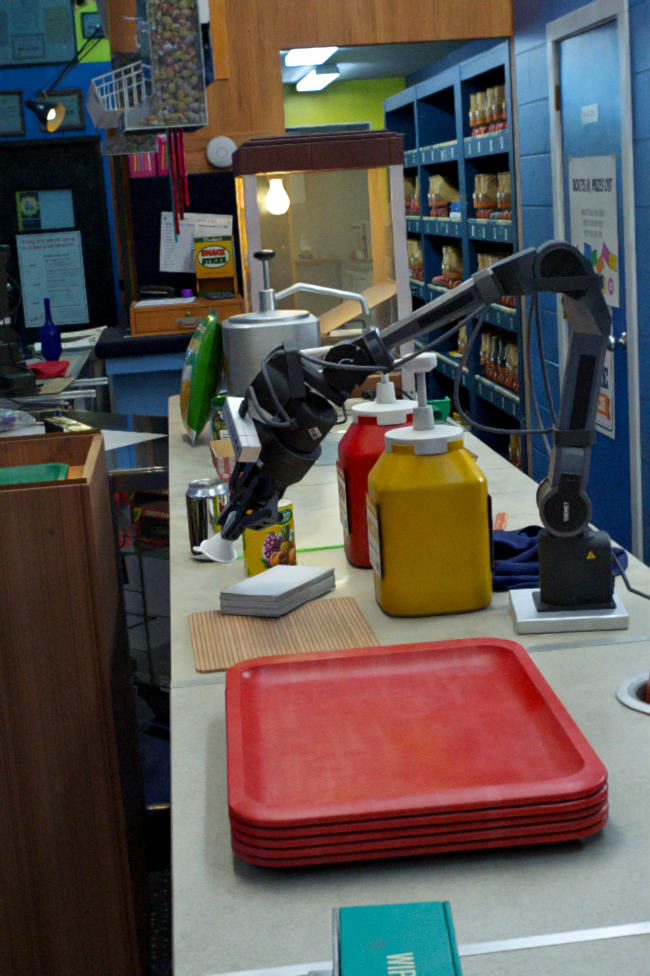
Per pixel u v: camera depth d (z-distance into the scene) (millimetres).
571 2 4954
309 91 10656
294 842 1104
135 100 3987
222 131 5787
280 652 1667
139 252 5747
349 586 1943
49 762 2502
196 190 5724
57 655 2466
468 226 7015
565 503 1673
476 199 6926
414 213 8838
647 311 4456
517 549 1986
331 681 1457
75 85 10466
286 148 3358
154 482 3126
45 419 3661
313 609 1831
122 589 3164
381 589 1801
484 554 1778
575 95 5019
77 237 10761
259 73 5758
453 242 8289
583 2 4816
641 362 4560
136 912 2633
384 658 1480
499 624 1730
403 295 3460
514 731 1290
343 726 1332
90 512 2424
